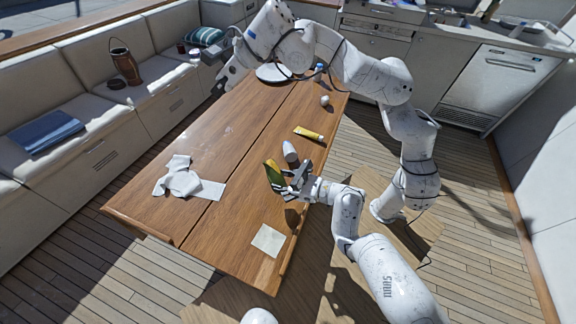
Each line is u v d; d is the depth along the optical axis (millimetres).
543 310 1264
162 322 1138
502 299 1290
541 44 1637
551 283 1337
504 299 1290
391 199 848
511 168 1918
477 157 2065
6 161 1198
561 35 1880
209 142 1032
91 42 1566
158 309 1173
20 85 1309
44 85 1417
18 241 1216
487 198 1761
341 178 1817
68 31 1584
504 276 1375
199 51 2120
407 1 1878
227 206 819
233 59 502
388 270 361
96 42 1592
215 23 2481
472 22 1912
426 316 308
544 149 1677
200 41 2195
